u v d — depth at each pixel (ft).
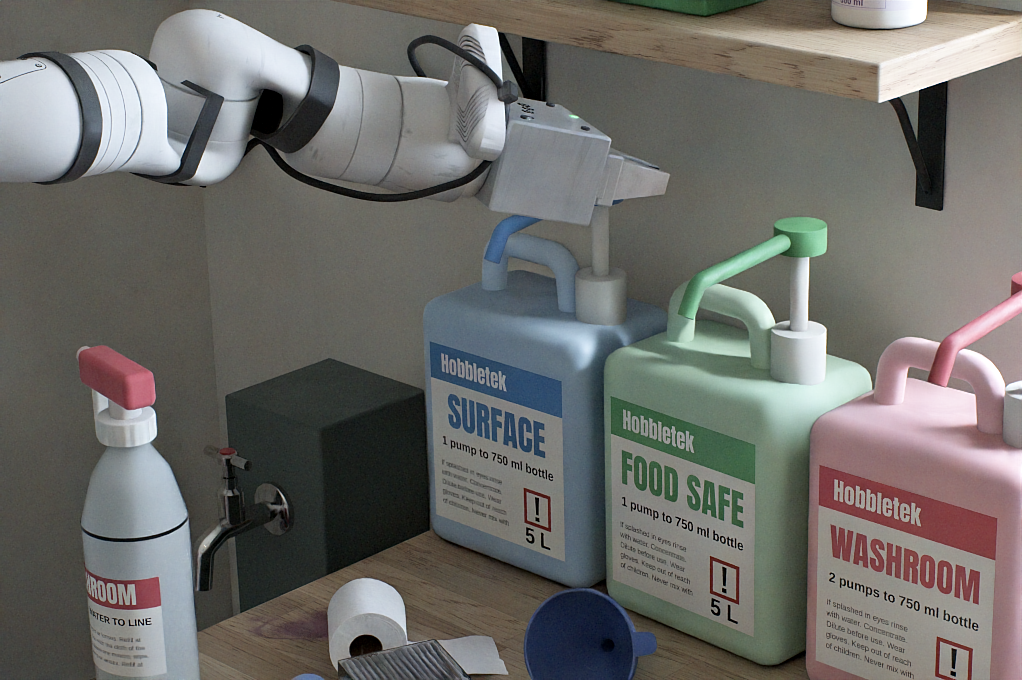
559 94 6.869
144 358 8.169
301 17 7.584
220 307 8.296
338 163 4.766
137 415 5.752
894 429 5.609
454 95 4.809
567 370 6.268
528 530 6.531
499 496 6.576
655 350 6.157
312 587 6.578
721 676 6.030
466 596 6.500
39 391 7.875
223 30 4.614
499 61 4.765
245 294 8.175
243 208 8.057
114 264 7.986
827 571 5.786
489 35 4.788
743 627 6.035
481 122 4.683
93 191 7.856
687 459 6.028
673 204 6.669
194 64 4.584
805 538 5.975
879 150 6.116
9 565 7.943
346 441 7.422
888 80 5.263
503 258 6.608
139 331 8.127
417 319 7.572
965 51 5.460
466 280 7.360
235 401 7.592
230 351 8.323
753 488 5.883
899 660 5.706
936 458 5.489
